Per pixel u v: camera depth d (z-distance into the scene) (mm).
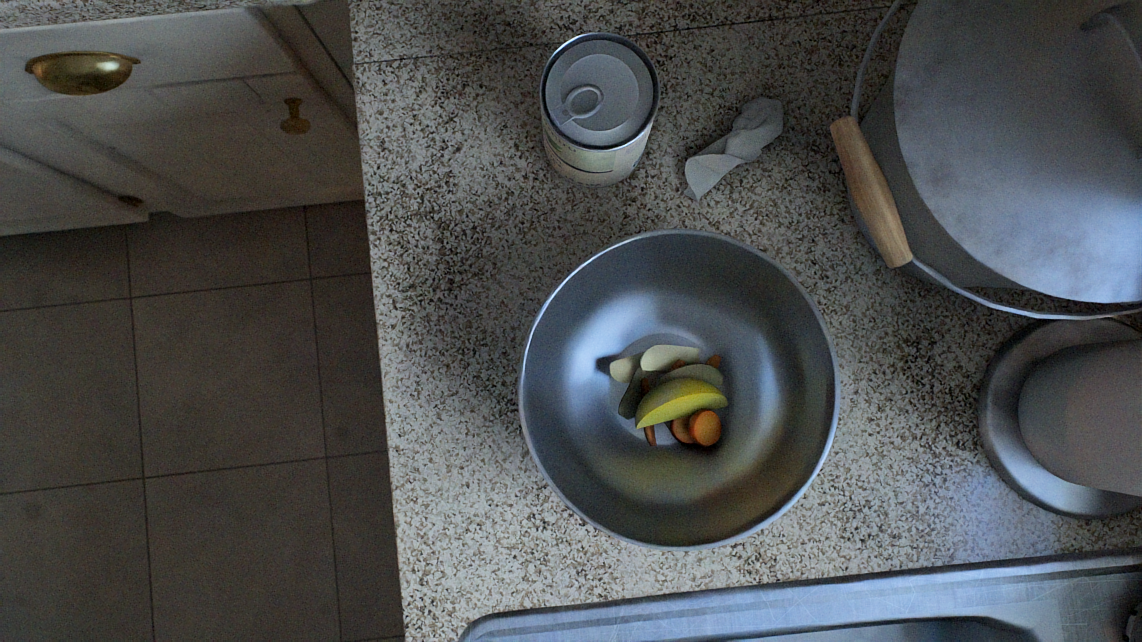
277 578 1577
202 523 1584
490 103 705
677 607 672
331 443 1594
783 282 614
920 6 514
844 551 679
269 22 843
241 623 1572
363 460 1592
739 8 710
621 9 710
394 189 700
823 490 682
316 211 1625
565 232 697
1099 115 489
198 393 1601
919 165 505
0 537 1584
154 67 878
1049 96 491
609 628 673
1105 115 489
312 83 979
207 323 1610
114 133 1060
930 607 674
